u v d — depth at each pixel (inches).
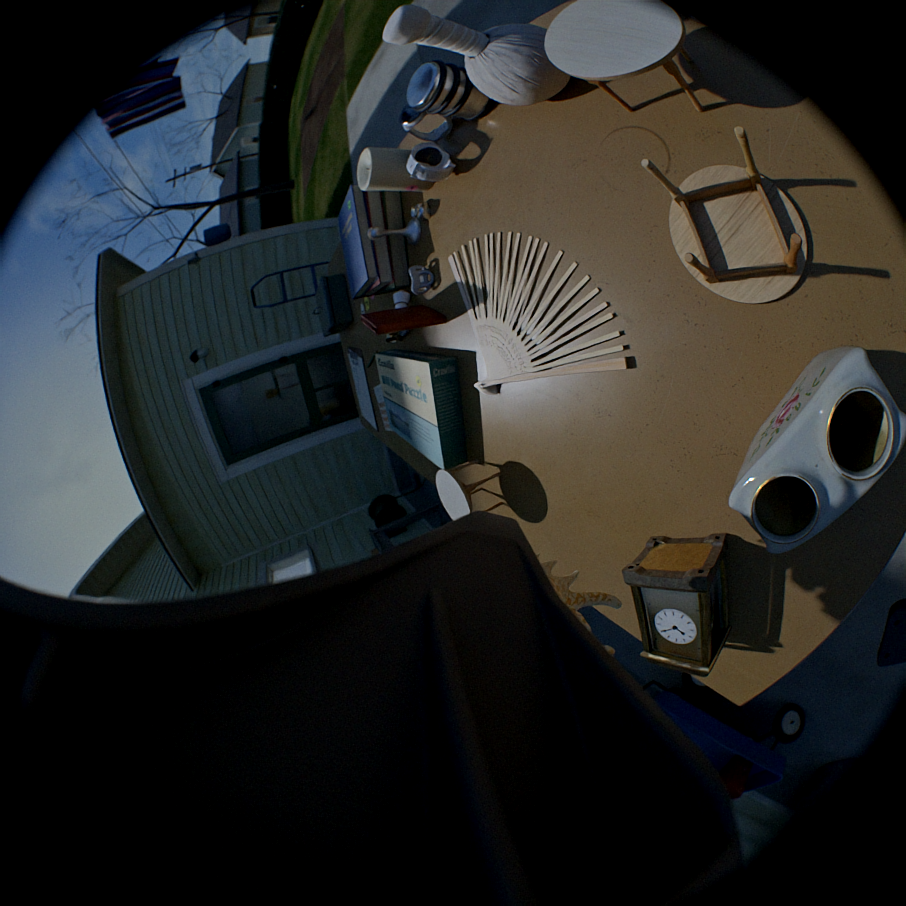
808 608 3.52
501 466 17.01
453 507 17.84
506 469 16.67
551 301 9.63
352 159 72.18
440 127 8.15
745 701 5.17
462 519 2.49
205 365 78.62
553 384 11.34
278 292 85.23
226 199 163.80
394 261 16.56
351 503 131.98
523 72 2.75
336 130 70.53
